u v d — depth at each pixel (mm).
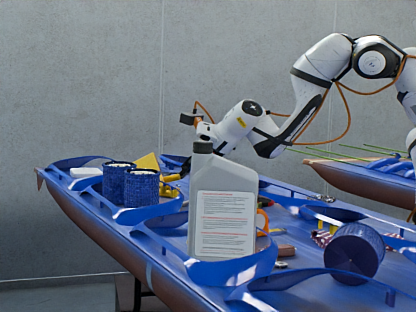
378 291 1304
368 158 3053
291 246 1533
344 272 1226
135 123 3595
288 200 1912
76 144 3528
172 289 1391
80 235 3596
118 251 1716
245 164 3786
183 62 3619
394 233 1649
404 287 1328
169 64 3601
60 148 3510
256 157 3798
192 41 3617
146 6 3530
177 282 1374
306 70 2024
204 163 1414
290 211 1901
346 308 1213
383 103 3960
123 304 2702
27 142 3463
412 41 3956
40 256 3556
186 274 1393
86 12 3455
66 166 2673
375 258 1298
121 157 3599
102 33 3489
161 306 2685
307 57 2028
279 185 2380
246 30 3687
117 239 1725
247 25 3685
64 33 3440
